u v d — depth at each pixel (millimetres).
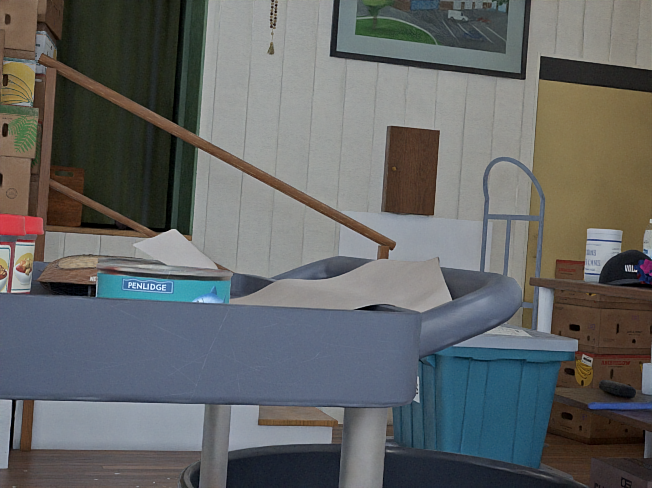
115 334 595
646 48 6468
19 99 4828
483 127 6177
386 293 860
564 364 6046
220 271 709
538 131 6276
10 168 4407
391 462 1631
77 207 6117
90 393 592
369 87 5977
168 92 7493
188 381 607
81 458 4635
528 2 6198
